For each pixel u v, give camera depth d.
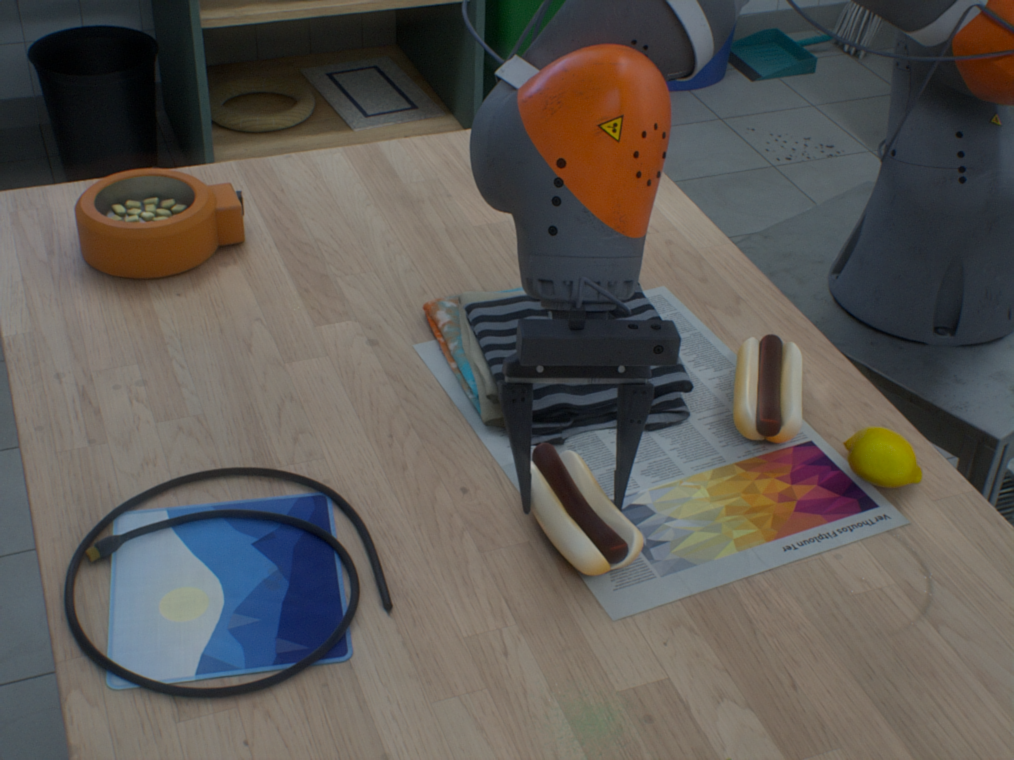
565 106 1.086
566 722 1.037
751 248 1.856
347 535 1.192
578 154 1.088
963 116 1.625
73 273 1.512
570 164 1.091
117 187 1.559
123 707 1.034
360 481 1.250
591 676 1.074
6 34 3.627
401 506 1.224
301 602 1.124
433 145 1.789
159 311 1.458
